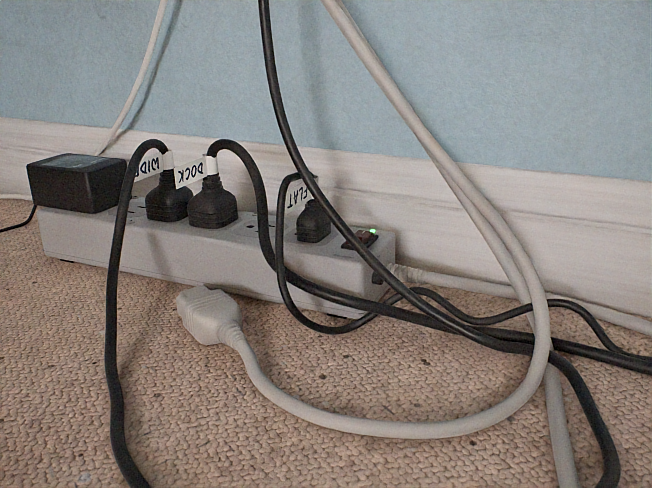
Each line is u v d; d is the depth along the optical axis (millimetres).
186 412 303
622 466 262
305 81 454
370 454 272
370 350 353
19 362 349
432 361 341
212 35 479
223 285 416
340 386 321
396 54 414
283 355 350
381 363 340
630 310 385
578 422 289
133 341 368
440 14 392
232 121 498
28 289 440
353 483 256
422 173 428
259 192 390
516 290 359
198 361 346
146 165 421
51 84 585
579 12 354
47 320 395
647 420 289
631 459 266
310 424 292
